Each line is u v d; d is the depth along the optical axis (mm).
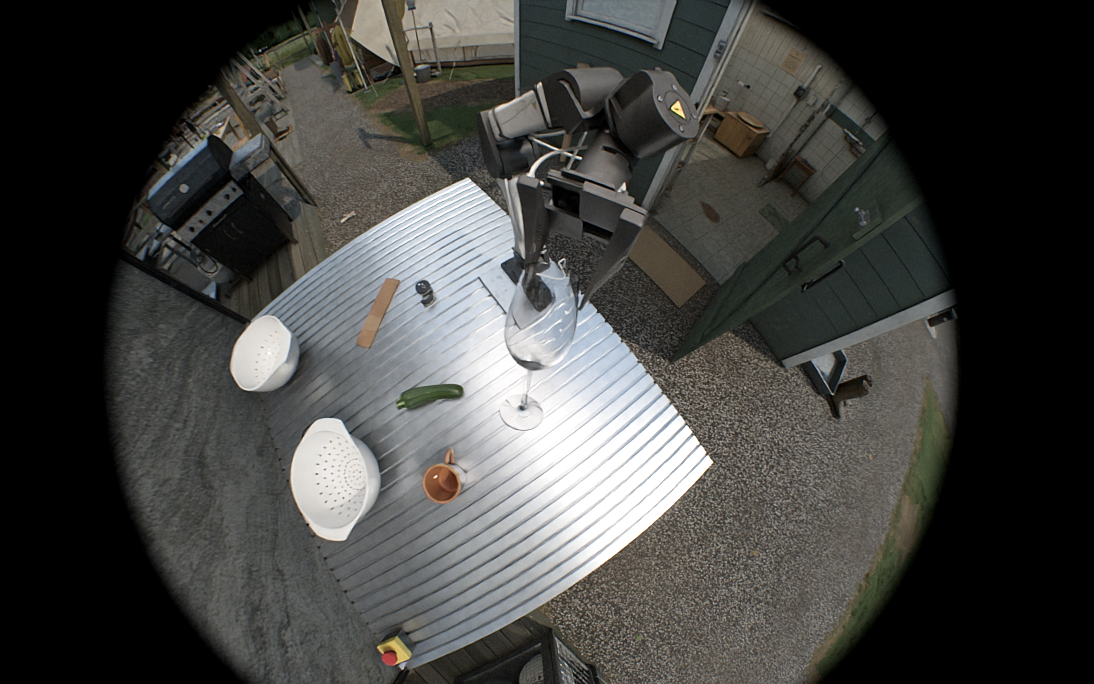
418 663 447
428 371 682
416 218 840
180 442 310
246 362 584
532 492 603
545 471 625
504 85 2788
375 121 2517
